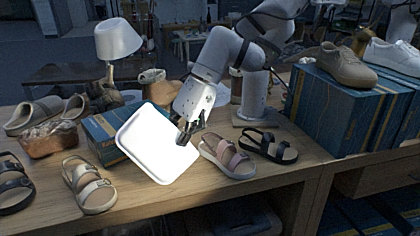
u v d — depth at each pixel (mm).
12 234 600
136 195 698
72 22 7225
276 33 782
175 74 3826
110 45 1001
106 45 1002
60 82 2449
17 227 615
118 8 6195
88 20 8211
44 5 5756
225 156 815
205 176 761
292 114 1017
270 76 1214
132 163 816
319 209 921
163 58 4550
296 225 928
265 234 940
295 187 879
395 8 1408
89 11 8103
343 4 1431
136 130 636
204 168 792
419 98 781
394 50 897
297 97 974
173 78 3683
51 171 787
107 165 790
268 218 962
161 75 1047
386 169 924
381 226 1277
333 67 855
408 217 1285
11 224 623
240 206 974
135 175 767
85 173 683
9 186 666
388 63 921
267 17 674
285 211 969
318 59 934
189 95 641
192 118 624
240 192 756
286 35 784
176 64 4242
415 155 934
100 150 750
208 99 631
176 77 3717
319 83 852
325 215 1305
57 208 662
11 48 5298
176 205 707
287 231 977
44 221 628
